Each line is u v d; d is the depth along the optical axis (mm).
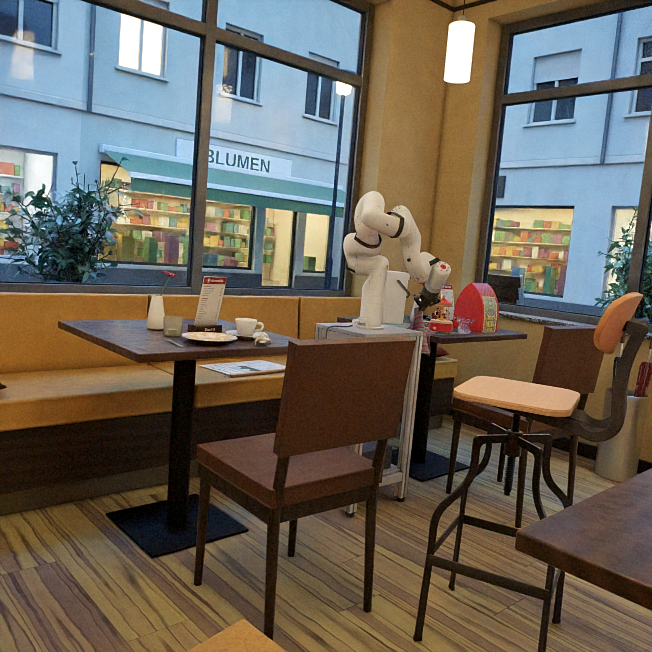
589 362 2673
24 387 2437
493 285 4628
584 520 874
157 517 2414
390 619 1885
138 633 1719
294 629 1797
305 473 1767
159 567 2073
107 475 2558
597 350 2686
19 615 1750
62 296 2786
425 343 2799
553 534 820
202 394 2774
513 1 3987
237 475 1750
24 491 2384
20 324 2676
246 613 1856
